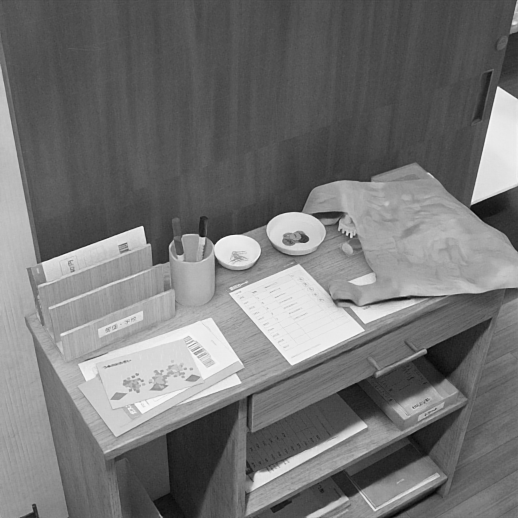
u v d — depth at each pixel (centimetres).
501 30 177.3
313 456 178.2
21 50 125.0
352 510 201.4
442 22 167.0
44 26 124.7
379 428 184.3
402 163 185.1
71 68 130.9
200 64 142.9
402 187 169.3
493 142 286.2
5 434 175.0
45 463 186.7
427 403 188.7
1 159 138.5
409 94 173.8
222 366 142.4
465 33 172.1
